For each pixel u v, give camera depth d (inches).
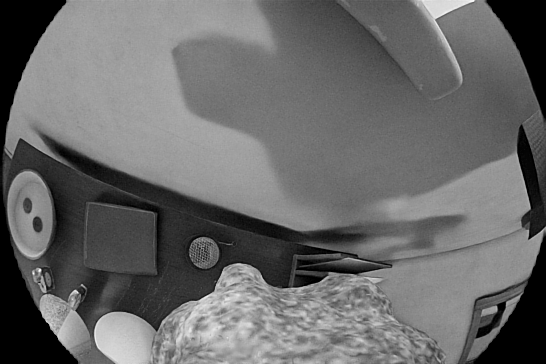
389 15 2.04
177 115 6.34
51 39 2.43
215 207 15.34
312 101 5.32
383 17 2.10
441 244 23.06
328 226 16.47
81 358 3.99
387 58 3.70
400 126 5.53
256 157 8.25
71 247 7.32
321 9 3.03
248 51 4.13
